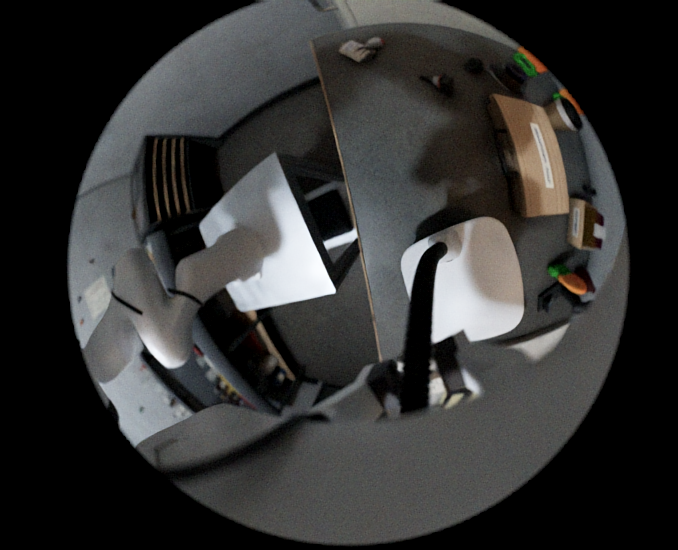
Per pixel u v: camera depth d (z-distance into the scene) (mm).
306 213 413
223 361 973
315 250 413
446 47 84
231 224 450
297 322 1726
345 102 198
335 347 1740
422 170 220
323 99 851
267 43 246
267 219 412
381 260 293
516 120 101
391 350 371
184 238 1207
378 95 182
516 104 84
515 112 94
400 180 235
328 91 192
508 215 202
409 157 217
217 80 362
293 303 1627
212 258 313
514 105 87
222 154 1181
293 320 1730
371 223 273
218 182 1313
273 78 590
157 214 640
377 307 332
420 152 210
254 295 539
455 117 167
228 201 421
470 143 179
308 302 1570
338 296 1458
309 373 2136
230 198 415
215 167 1253
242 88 563
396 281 301
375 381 58
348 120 212
